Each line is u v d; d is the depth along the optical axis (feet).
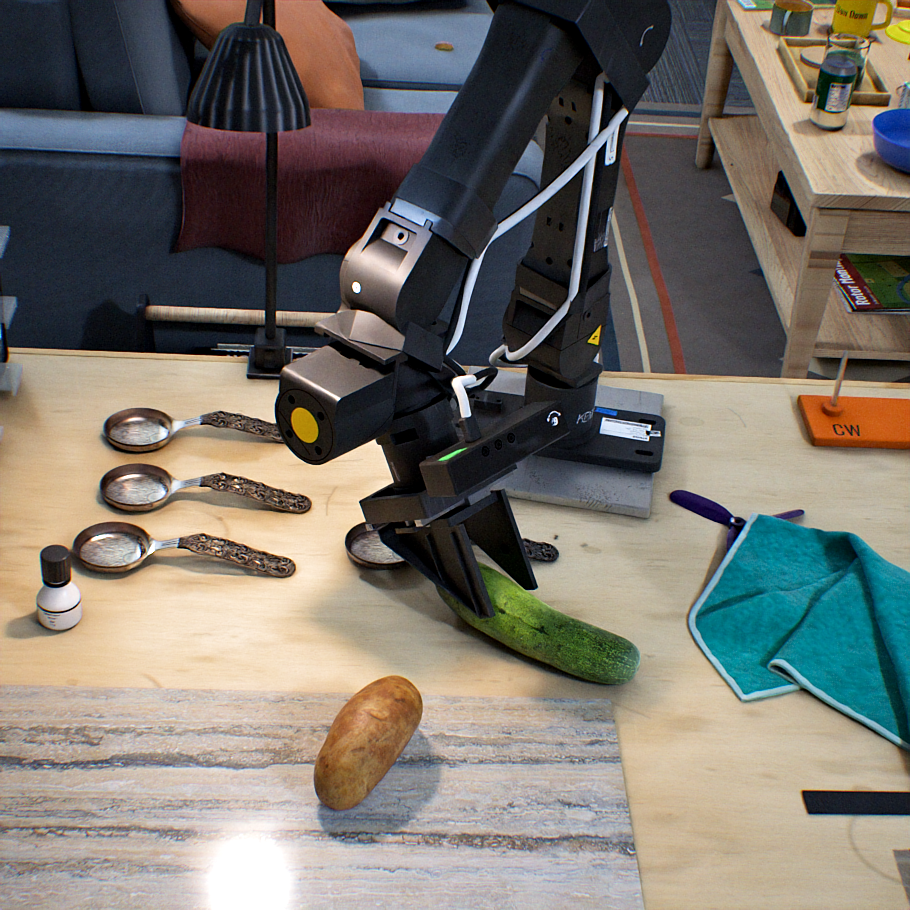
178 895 3.412
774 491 4.709
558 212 4.286
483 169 3.805
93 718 3.796
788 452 4.871
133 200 8.215
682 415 4.989
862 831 3.699
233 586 4.215
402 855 3.537
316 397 3.774
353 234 8.338
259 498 4.447
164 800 3.614
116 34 8.314
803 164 9.524
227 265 8.448
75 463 4.584
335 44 9.646
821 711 3.999
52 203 8.212
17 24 8.180
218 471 4.601
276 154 4.671
